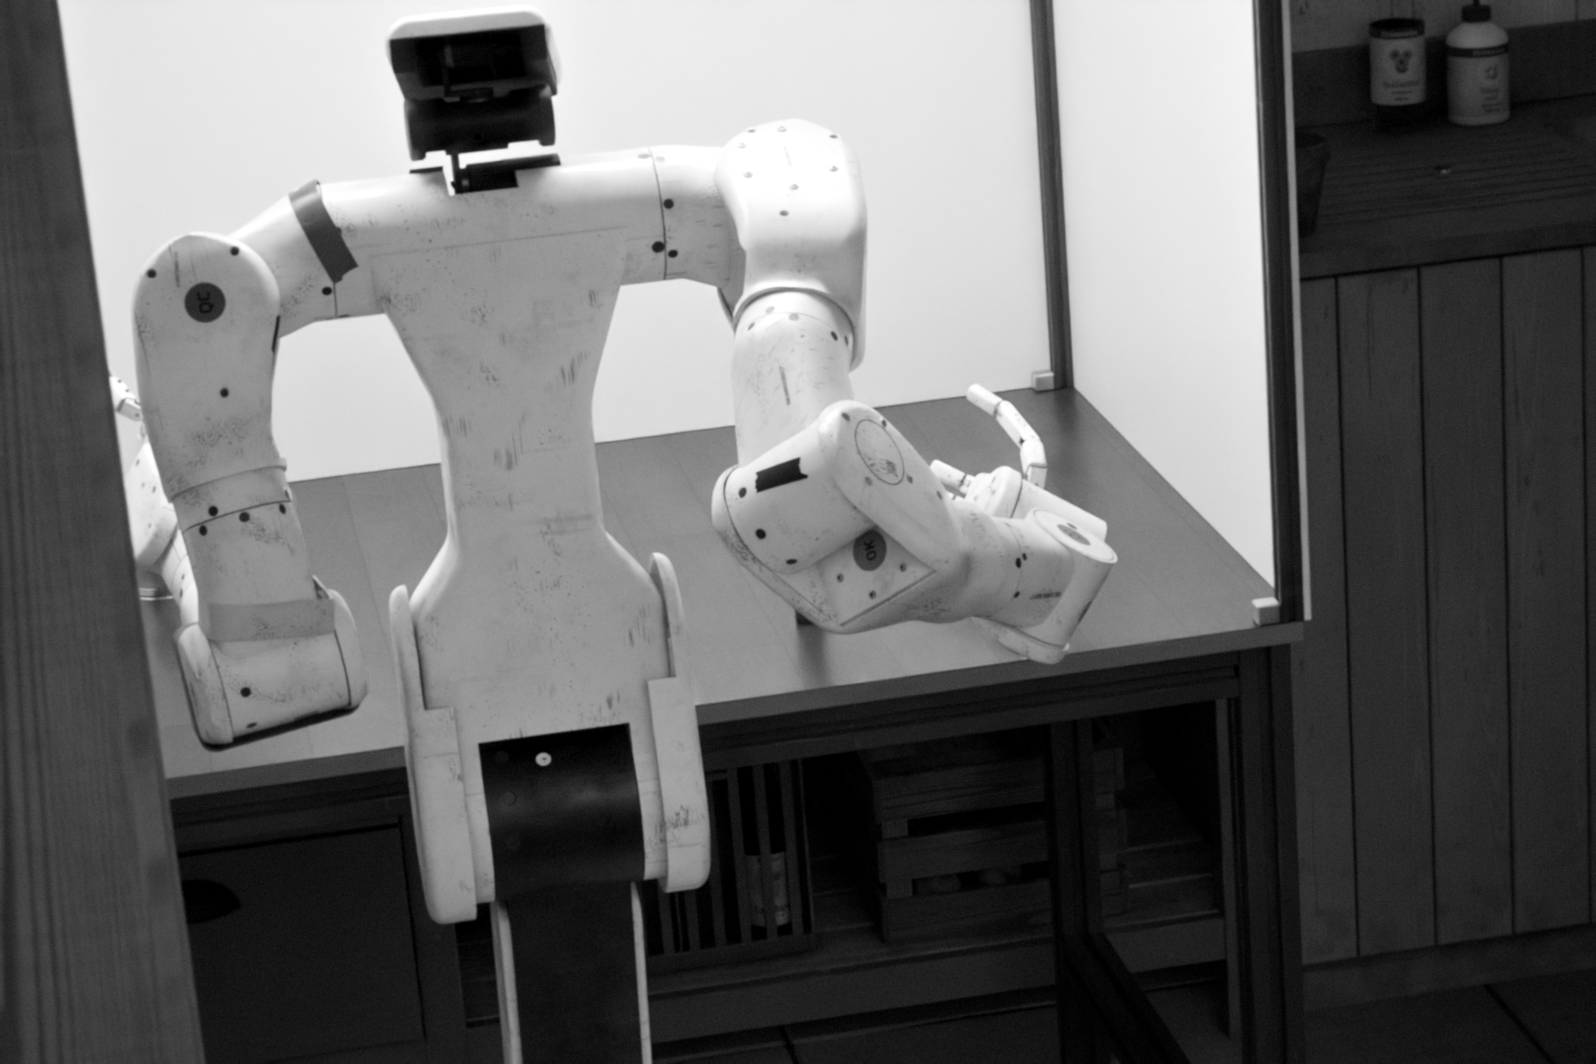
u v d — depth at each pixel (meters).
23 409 0.807
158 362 2.797
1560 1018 4.294
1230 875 4.242
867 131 3.823
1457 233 4.049
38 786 0.833
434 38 2.903
